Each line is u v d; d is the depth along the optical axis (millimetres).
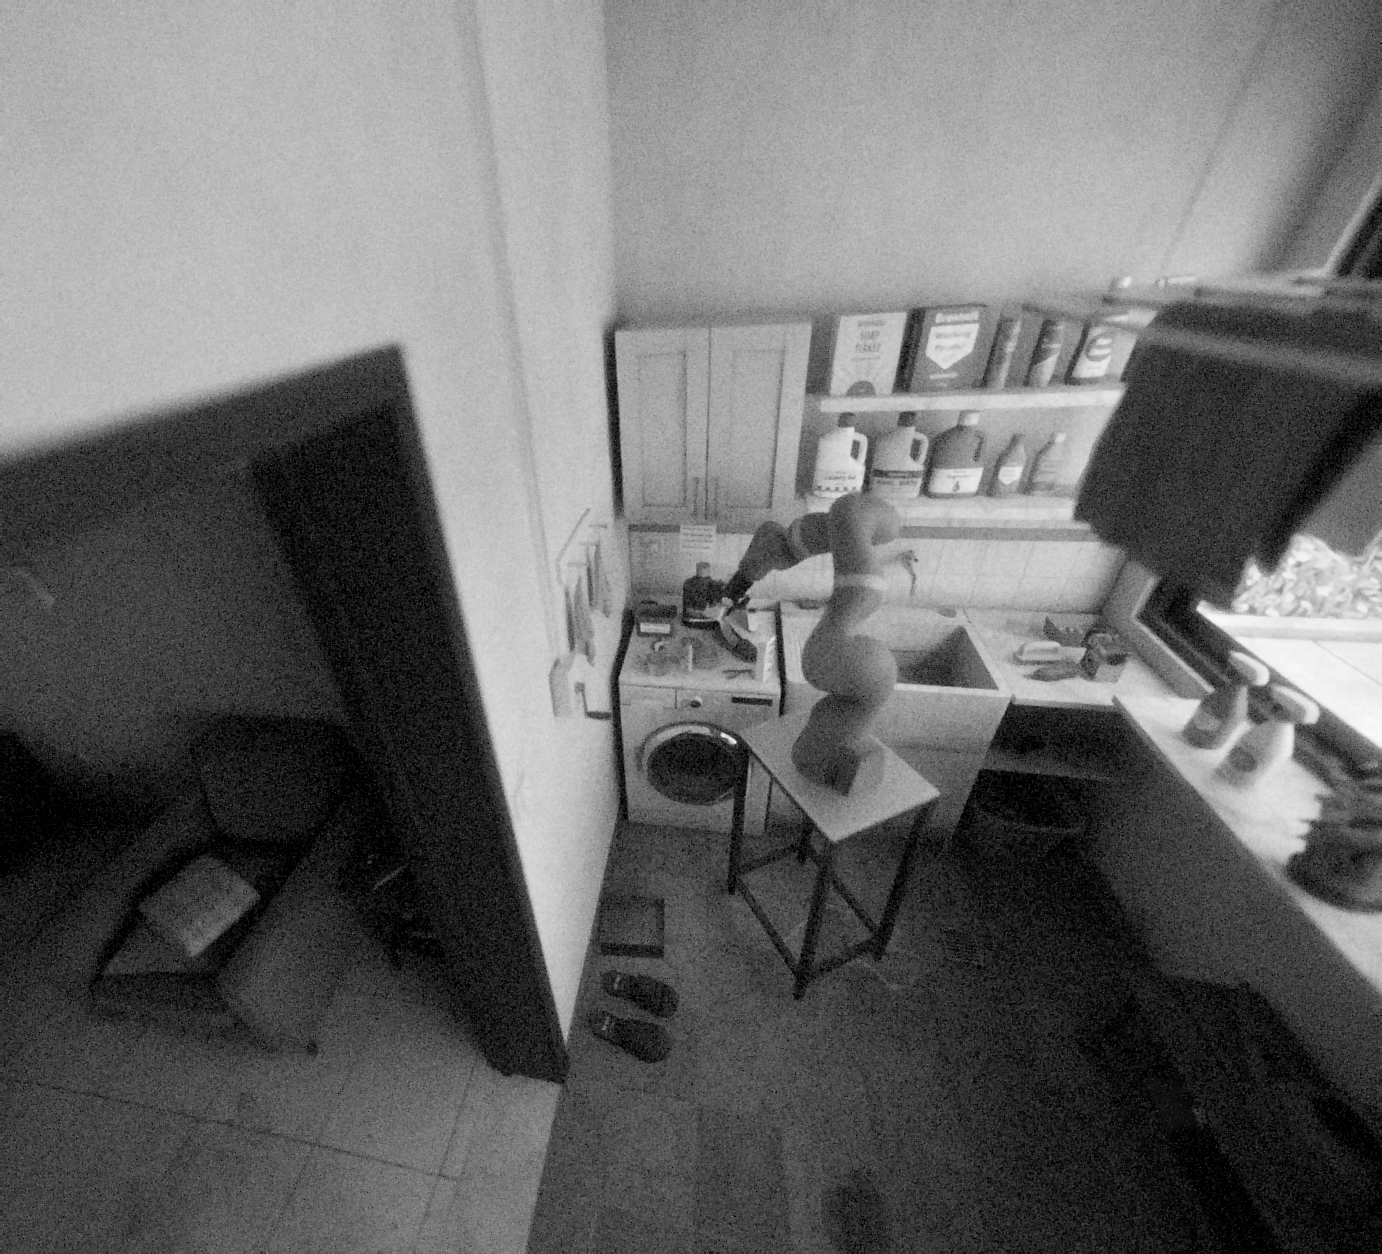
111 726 2552
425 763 1114
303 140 585
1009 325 1744
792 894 2343
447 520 919
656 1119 1772
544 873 1548
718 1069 1865
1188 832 1874
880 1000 2003
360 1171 1725
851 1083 1817
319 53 604
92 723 2567
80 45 399
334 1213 1660
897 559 2363
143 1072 1984
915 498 2073
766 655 2151
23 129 369
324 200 616
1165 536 917
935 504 2018
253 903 1853
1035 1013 1951
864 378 1874
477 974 1558
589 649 1670
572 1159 1710
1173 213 1688
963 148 1690
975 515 1984
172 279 458
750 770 2247
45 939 1767
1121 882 2154
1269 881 1333
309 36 591
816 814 1608
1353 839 1183
